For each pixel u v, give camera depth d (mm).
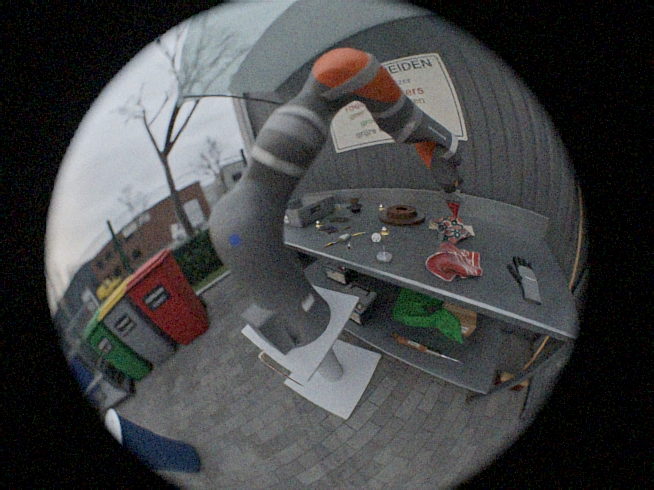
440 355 538
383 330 845
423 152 354
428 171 648
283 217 331
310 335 414
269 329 360
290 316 383
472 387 309
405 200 819
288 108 194
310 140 231
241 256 253
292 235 868
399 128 265
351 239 652
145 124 994
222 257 261
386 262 464
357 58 108
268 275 298
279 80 743
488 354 388
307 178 1384
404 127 256
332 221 892
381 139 725
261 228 255
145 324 852
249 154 1874
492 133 233
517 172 223
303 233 850
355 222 806
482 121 237
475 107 213
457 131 383
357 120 734
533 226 226
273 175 288
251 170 283
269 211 272
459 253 337
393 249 512
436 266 367
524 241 257
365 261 498
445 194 442
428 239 503
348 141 882
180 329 1176
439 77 222
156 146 1523
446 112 355
